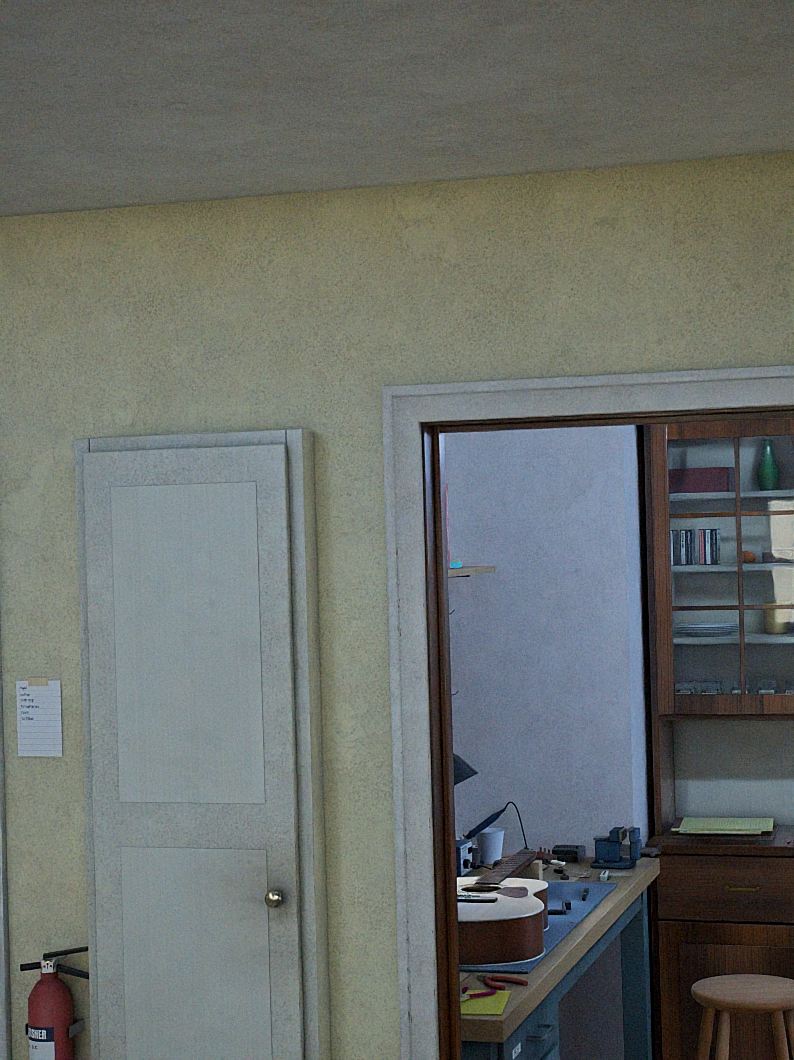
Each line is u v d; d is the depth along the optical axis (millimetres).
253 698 3381
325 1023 3408
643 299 3263
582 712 5760
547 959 4356
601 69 2579
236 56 2454
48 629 3590
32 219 3592
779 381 3185
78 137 2918
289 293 3446
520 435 5807
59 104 2696
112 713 3461
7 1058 3603
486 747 5847
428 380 3373
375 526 3404
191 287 3501
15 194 3379
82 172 3194
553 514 5780
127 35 2339
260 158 3117
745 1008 5080
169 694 3427
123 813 3456
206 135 2928
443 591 3426
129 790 3451
